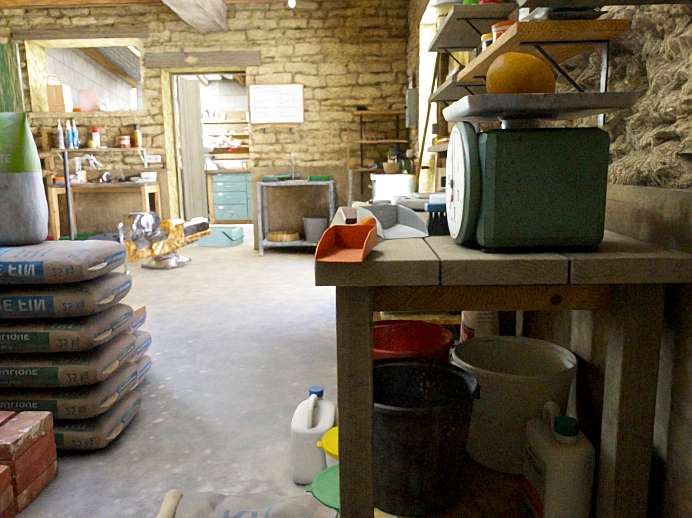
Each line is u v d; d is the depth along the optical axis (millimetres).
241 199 9014
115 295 2027
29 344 1860
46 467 1763
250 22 6017
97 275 1927
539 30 1057
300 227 6375
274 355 2926
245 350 3013
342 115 6160
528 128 846
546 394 1193
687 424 882
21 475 1634
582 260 824
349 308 898
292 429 1730
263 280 4779
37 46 6344
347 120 6173
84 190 6339
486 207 853
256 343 3125
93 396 1913
